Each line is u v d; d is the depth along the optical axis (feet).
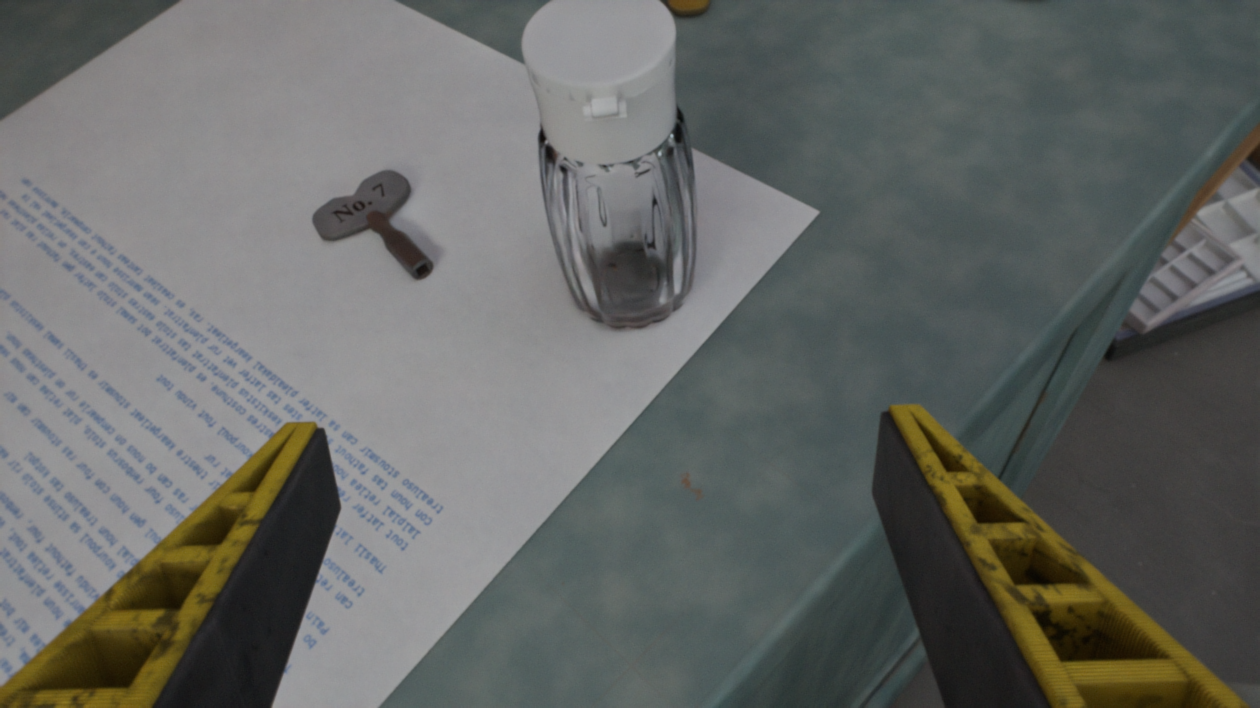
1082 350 1.907
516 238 1.090
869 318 0.989
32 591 0.901
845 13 1.258
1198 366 3.967
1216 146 1.086
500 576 0.870
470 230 1.103
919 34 1.223
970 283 1.002
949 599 0.318
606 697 0.803
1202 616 3.414
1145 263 1.858
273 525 0.340
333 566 0.888
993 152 1.101
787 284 1.023
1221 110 1.105
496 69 1.255
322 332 1.040
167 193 1.181
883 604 1.951
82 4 1.422
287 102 1.255
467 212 1.119
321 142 1.207
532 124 1.191
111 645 0.287
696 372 0.972
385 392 0.990
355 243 1.107
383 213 1.105
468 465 0.934
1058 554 0.304
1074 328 1.050
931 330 0.975
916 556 0.355
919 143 1.118
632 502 0.899
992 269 1.010
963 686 0.307
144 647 0.288
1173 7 1.209
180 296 1.087
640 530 0.883
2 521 0.945
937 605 0.331
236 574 0.310
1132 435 3.822
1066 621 0.287
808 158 1.121
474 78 1.249
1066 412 2.409
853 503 0.879
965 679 0.305
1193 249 4.128
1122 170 1.069
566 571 0.867
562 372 0.984
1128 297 1.974
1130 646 0.275
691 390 0.961
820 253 1.042
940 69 1.184
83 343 1.061
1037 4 1.234
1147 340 3.970
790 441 0.919
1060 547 0.306
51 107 1.293
